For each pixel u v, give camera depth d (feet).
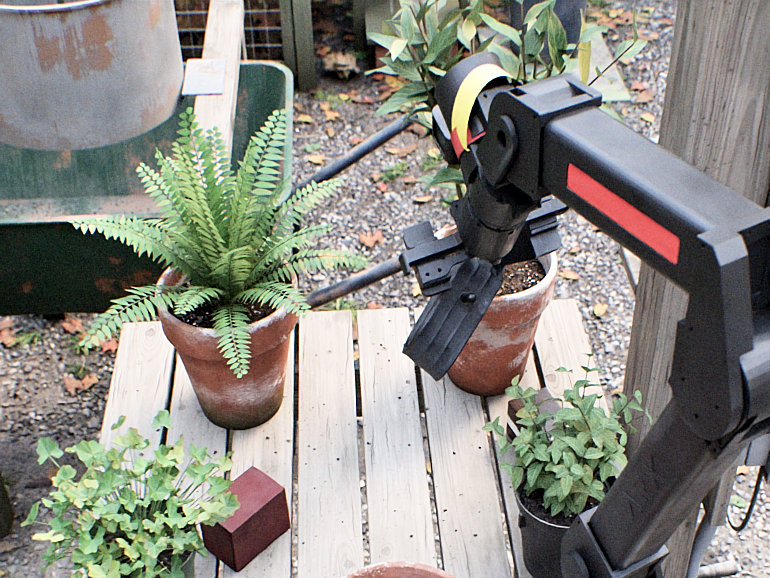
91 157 7.822
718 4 2.846
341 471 3.796
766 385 2.143
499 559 3.515
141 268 6.649
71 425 8.067
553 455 3.096
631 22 13.438
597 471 3.429
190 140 3.482
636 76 12.392
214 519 3.034
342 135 11.306
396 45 3.241
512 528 3.614
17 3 6.911
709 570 5.502
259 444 3.889
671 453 2.432
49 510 7.442
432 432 3.948
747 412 2.146
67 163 7.820
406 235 3.181
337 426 3.964
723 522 3.906
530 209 2.805
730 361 2.087
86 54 6.009
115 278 6.703
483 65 2.803
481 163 2.730
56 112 6.143
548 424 3.773
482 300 3.393
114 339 8.756
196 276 3.610
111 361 8.597
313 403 4.054
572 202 2.481
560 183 2.501
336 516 3.641
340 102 11.833
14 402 8.217
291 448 3.879
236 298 3.566
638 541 2.685
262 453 3.856
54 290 6.742
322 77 12.275
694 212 2.151
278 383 3.896
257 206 3.732
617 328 8.991
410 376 4.176
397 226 10.095
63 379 8.426
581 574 2.892
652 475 2.522
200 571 3.462
